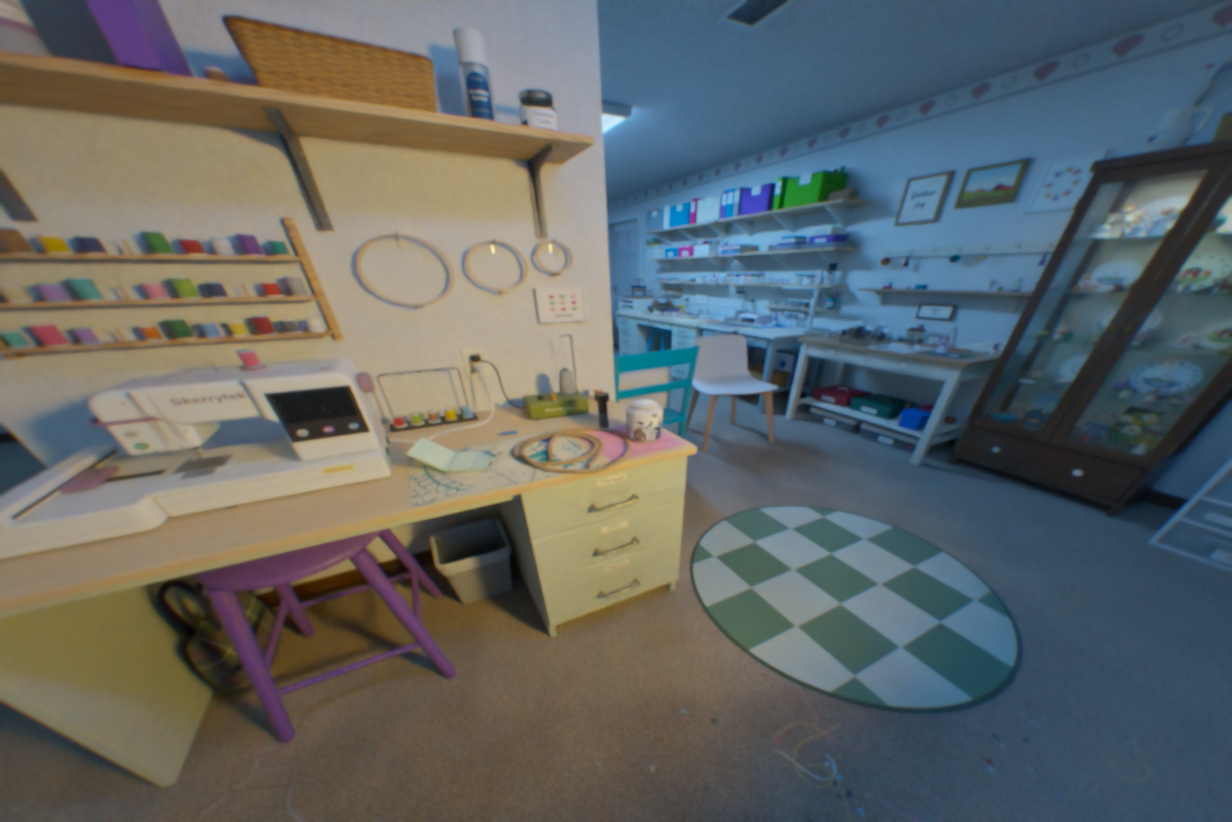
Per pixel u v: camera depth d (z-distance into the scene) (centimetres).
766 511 183.9
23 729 97.4
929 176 225.0
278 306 97.0
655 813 81.5
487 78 84.4
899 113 230.0
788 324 326.6
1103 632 121.7
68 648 74.7
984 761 89.8
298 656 115.7
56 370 85.9
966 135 208.2
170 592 102.8
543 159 98.1
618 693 104.9
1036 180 191.4
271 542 67.4
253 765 90.0
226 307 93.0
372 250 99.7
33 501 64.7
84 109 71.0
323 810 82.3
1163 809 81.6
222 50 75.4
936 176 222.4
